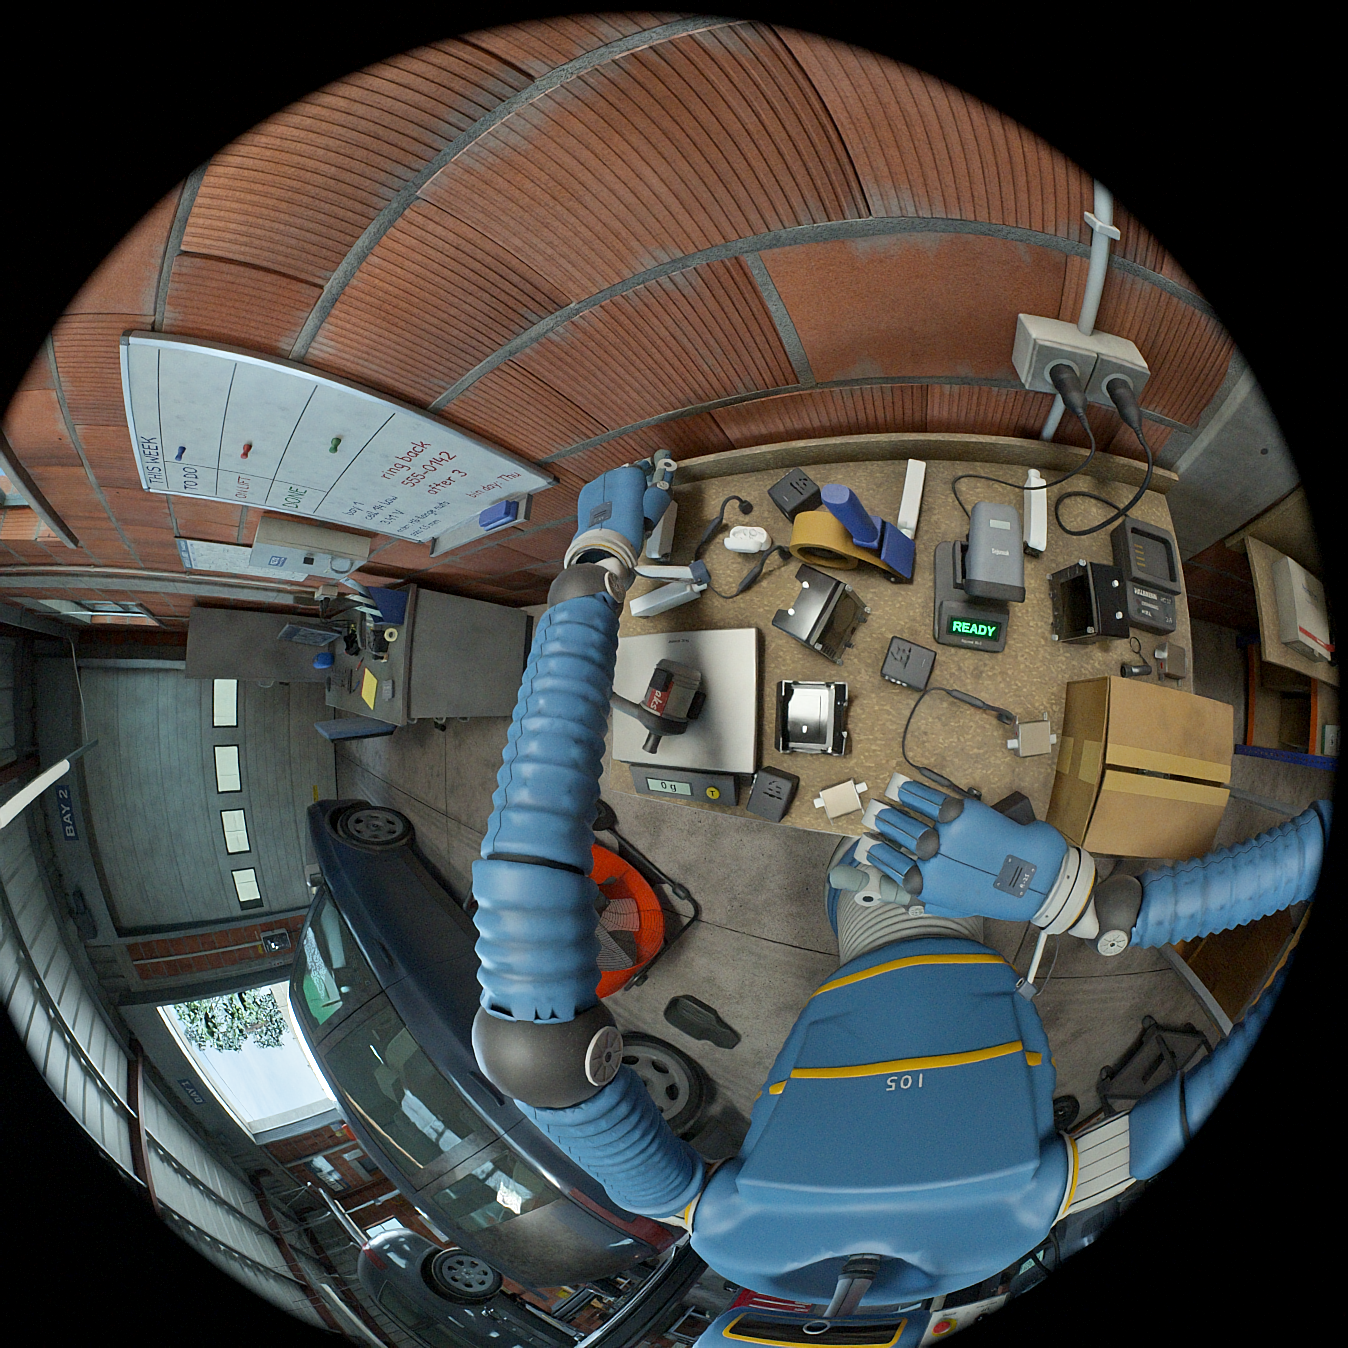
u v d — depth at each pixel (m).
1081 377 0.139
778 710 0.549
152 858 2.064
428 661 1.611
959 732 0.449
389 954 1.648
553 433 0.583
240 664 1.762
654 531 0.661
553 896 0.233
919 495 0.426
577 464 0.697
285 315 0.186
